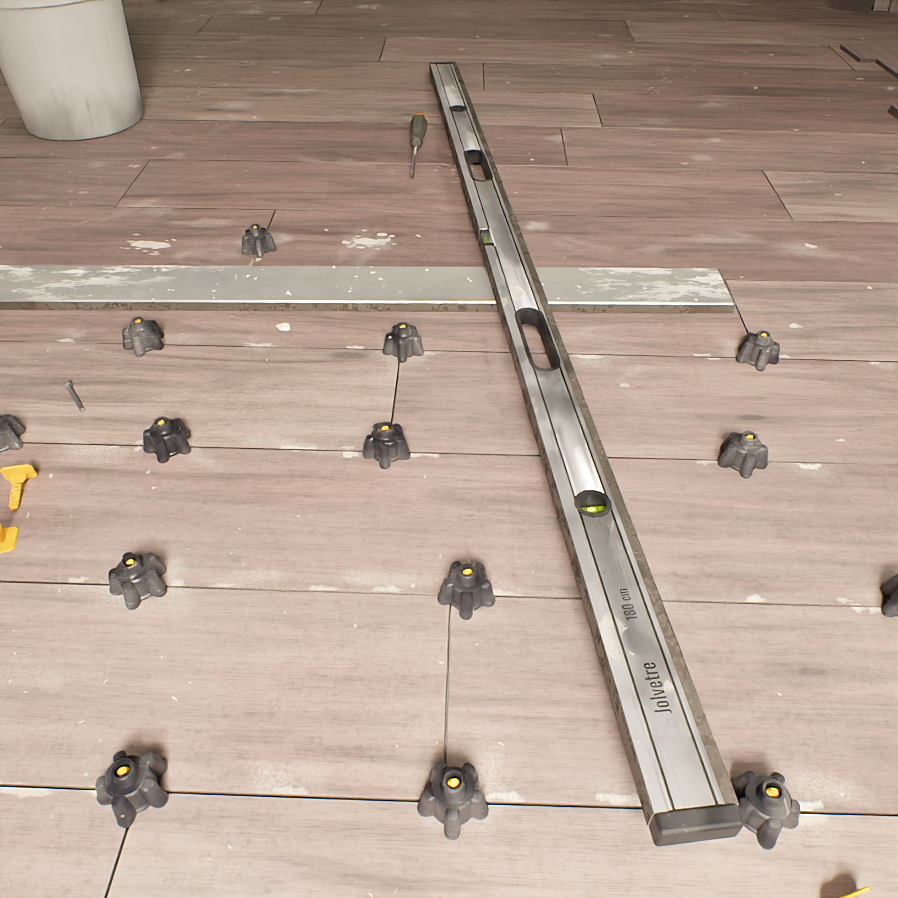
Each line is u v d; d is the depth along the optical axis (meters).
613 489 0.797
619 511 0.774
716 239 1.284
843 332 1.092
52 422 0.944
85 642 0.722
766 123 1.653
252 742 0.653
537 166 1.486
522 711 0.675
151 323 1.047
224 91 1.772
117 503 0.848
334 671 0.702
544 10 2.275
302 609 0.750
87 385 0.996
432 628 0.735
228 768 0.636
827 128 1.636
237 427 0.940
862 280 1.194
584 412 0.888
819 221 1.332
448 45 2.027
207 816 0.608
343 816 0.609
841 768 0.639
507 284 1.098
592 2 2.343
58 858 0.585
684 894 0.570
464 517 0.837
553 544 0.810
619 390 0.995
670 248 1.261
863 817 0.610
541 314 1.039
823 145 1.570
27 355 1.042
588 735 0.659
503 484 0.873
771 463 0.900
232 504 0.848
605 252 1.250
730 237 1.289
